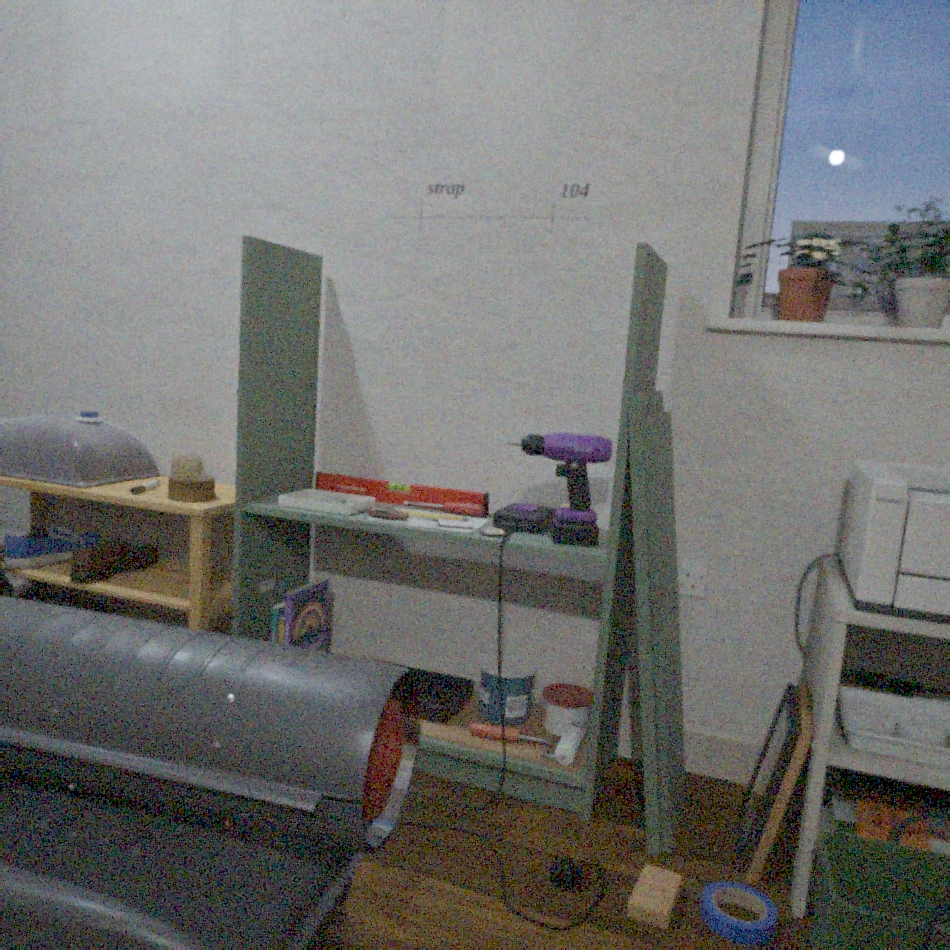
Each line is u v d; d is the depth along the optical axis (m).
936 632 1.158
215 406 2.045
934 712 1.375
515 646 1.840
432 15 1.735
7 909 0.815
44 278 2.188
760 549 1.632
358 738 0.816
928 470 1.411
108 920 0.800
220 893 0.871
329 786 0.809
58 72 2.092
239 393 1.659
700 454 1.651
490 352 1.779
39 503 2.214
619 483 1.411
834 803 1.393
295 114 1.874
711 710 1.704
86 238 2.123
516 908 1.247
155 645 0.919
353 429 1.918
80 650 0.917
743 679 1.674
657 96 1.598
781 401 1.586
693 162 1.590
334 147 1.850
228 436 2.042
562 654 1.804
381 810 0.904
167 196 2.021
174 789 0.860
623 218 1.648
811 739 1.321
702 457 1.650
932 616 1.165
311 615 1.808
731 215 1.577
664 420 1.476
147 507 1.759
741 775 1.682
